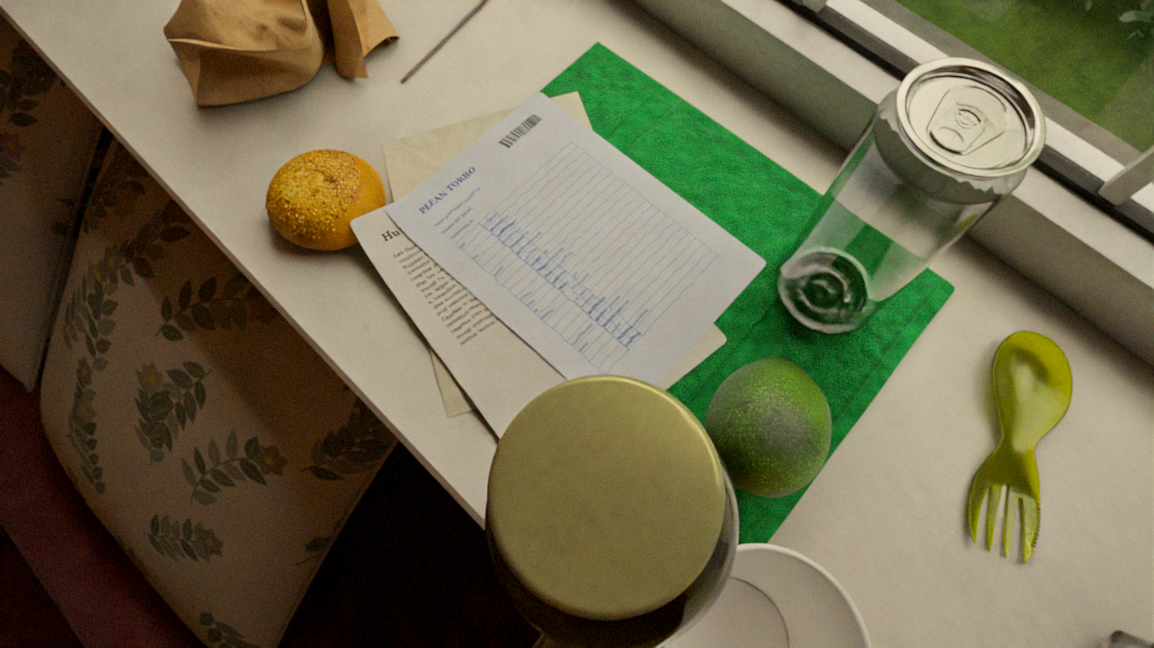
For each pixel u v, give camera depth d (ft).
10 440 2.561
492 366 1.297
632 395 0.334
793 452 0.989
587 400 0.335
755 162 1.496
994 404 1.294
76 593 2.359
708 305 1.354
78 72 1.602
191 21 1.518
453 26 1.666
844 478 1.237
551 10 1.689
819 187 1.487
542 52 1.635
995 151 0.843
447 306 1.346
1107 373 1.320
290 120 1.549
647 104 1.557
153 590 2.356
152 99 1.571
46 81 2.090
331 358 1.322
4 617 3.647
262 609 2.002
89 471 2.123
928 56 1.417
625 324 1.332
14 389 2.635
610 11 1.689
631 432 0.328
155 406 1.871
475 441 1.259
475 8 1.677
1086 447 1.262
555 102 1.555
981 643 1.129
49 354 2.216
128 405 1.932
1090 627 1.140
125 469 2.004
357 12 1.616
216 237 1.429
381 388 1.298
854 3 1.476
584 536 0.313
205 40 1.531
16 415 2.596
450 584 2.378
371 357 1.323
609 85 1.579
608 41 1.650
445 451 1.251
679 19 1.615
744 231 1.426
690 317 1.342
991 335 1.351
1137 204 1.253
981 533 1.200
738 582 1.144
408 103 1.570
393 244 1.389
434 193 1.443
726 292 1.367
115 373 1.937
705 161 1.496
